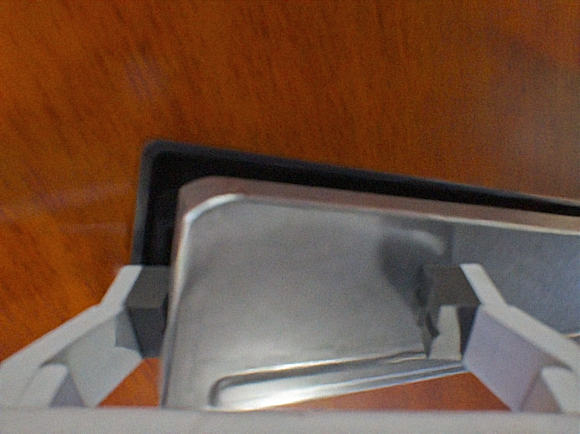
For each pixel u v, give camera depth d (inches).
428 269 3.83
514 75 6.23
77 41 3.69
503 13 5.74
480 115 6.19
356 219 3.52
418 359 4.57
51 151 3.89
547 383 2.64
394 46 5.15
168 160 4.14
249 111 4.61
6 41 3.47
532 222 4.70
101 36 3.76
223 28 4.20
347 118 5.19
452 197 6.13
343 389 4.25
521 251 4.56
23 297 4.21
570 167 7.65
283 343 3.68
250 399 3.73
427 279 3.77
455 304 3.40
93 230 4.29
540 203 6.93
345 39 4.83
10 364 2.92
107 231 4.36
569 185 7.83
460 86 5.83
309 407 6.66
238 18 4.23
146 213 4.04
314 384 3.97
